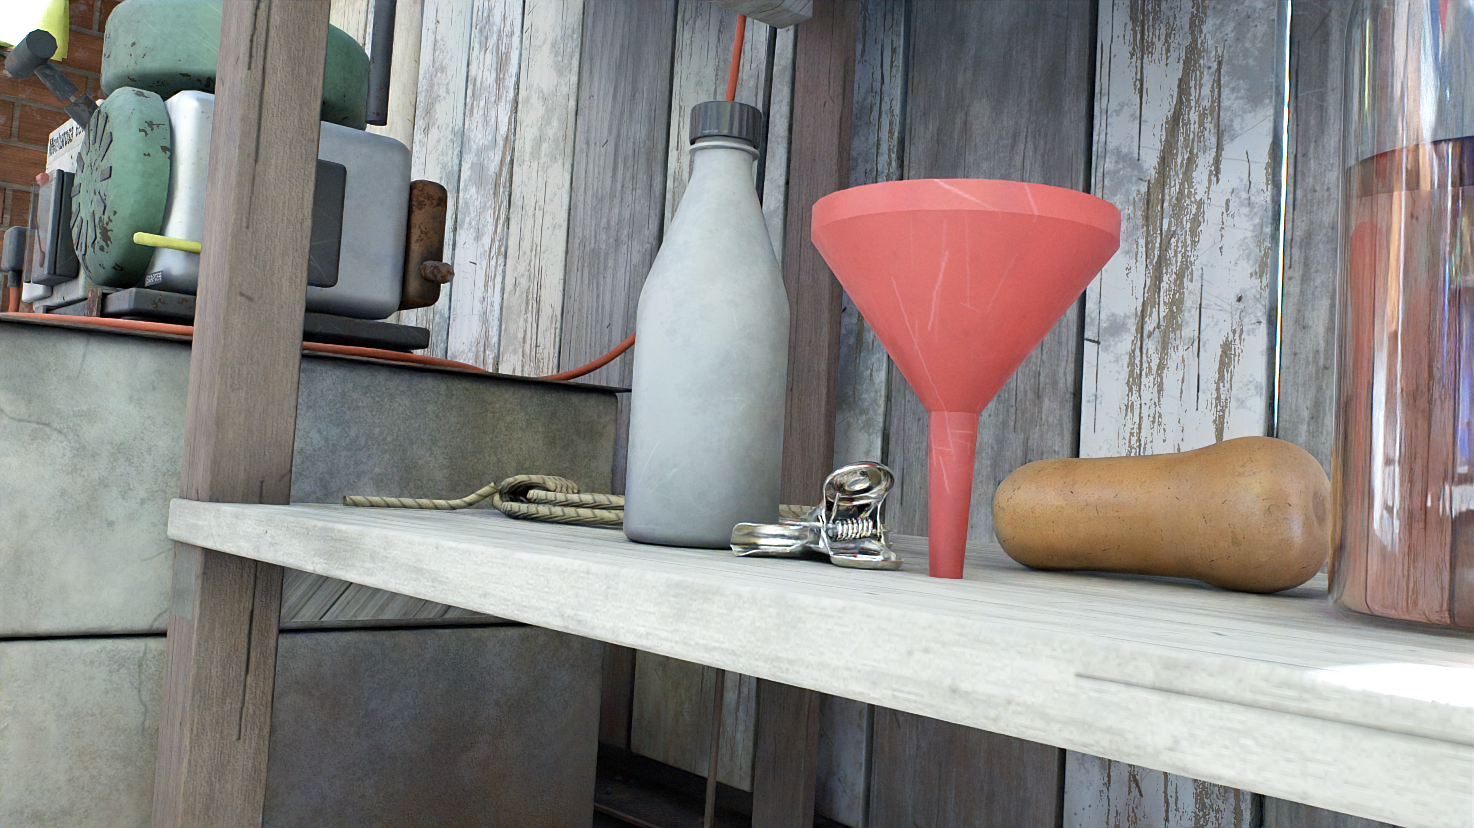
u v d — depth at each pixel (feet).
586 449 3.468
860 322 3.594
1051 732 0.895
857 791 3.448
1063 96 3.132
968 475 1.445
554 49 5.007
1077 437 3.047
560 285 4.821
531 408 3.353
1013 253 1.330
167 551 2.742
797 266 3.539
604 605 1.320
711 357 1.753
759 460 1.775
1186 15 2.892
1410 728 0.715
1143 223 2.930
